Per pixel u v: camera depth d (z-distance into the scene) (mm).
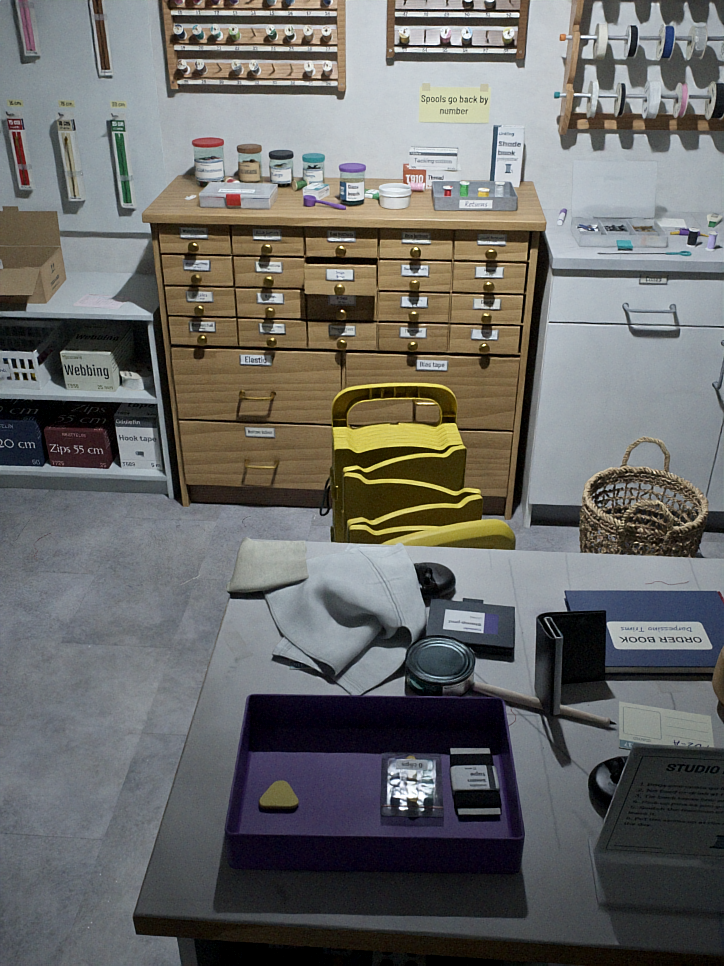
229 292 2721
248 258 2664
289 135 2885
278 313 2744
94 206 3024
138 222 3041
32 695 2396
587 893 915
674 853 930
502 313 2694
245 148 2767
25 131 2917
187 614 2667
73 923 1863
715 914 897
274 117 2861
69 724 2312
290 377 2848
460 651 1166
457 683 1121
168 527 3036
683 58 2696
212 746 1074
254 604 1290
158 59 2799
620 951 870
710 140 2805
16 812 2089
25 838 2031
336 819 985
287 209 2628
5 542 2965
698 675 1171
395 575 1283
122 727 2303
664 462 2717
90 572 2833
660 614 1248
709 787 831
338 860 924
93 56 2789
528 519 3018
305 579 1309
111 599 2724
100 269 3154
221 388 2885
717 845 911
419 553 1391
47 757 2223
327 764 1048
